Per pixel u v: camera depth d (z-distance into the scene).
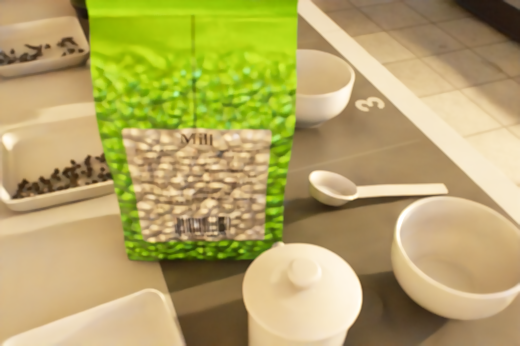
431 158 0.536
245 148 0.337
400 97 0.620
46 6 0.775
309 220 0.465
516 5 2.591
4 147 0.505
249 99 0.319
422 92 2.307
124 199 0.370
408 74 2.420
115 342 0.367
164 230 0.392
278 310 0.308
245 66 0.315
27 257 0.424
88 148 0.526
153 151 0.337
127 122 0.321
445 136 0.565
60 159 0.512
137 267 0.420
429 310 0.370
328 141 0.552
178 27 0.305
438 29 2.781
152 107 0.317
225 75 0.314
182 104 0.318
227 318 0.387
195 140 0.332
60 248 0.432
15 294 0.397
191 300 0.398
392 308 0.398
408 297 0.406
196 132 0.329
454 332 0.385
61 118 0.567
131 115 0.319
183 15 0.305
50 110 0.578
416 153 0.541
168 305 0.394
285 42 0.311
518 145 2.041
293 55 0.313
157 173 0.351
